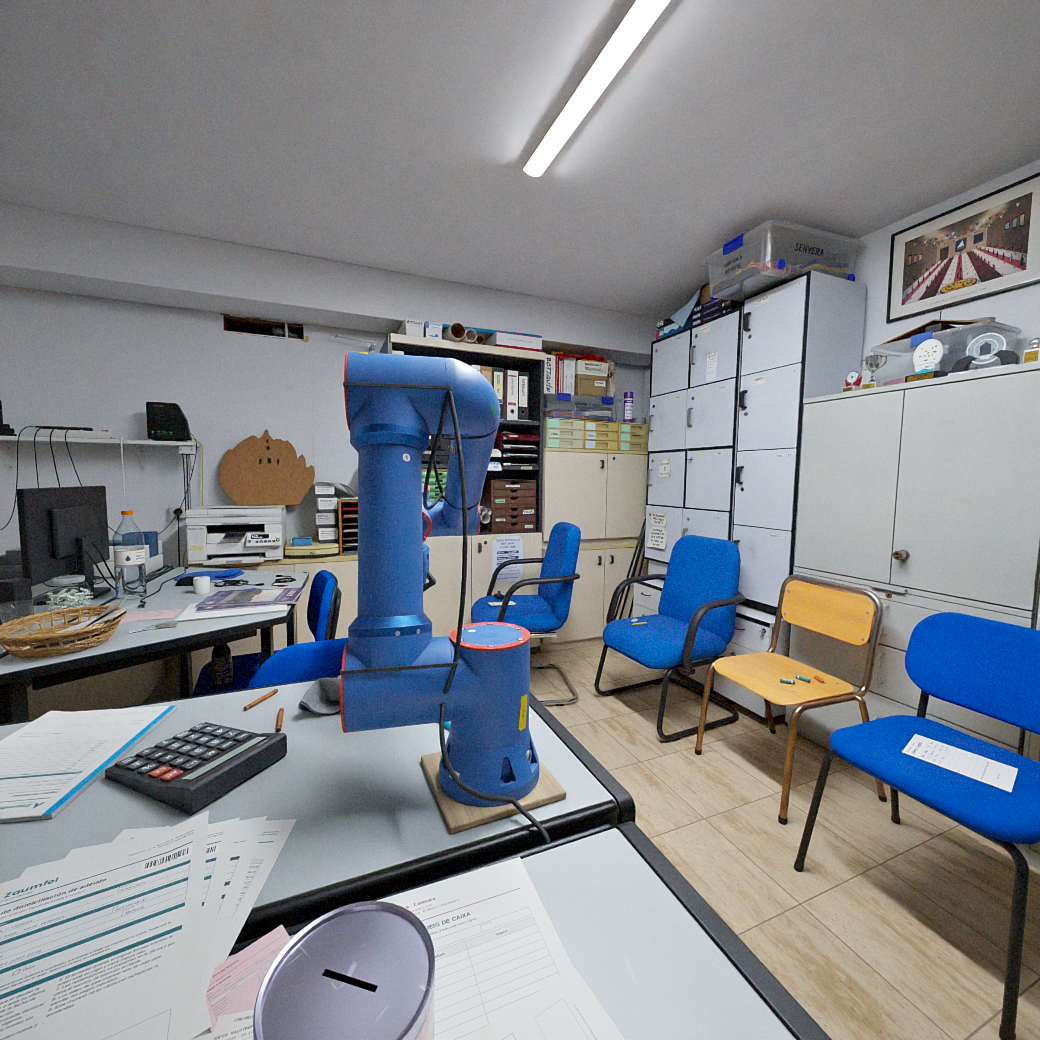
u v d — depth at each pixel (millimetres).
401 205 2060
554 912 490
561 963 439
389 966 288
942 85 1406
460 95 1463
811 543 2112
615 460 3292
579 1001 406
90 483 2502
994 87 1411
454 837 591
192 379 2641
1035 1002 1085
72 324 2423
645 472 3400
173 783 644
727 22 1220
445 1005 403
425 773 718
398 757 758
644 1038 381
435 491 2850
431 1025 277
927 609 1713
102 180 1908
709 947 456
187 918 475
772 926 1263
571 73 1379
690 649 2084
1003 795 1129
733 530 2520
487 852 579
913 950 1203
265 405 2790
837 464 1999
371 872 539
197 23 1239
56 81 1427
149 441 2433
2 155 1764
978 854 1516
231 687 1652
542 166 1746
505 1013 397
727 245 2238
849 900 1344
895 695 1815
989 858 1500
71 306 2416
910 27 1227
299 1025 256
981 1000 1088
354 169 1822
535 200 2012
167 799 640
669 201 2008
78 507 1697
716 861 1476
